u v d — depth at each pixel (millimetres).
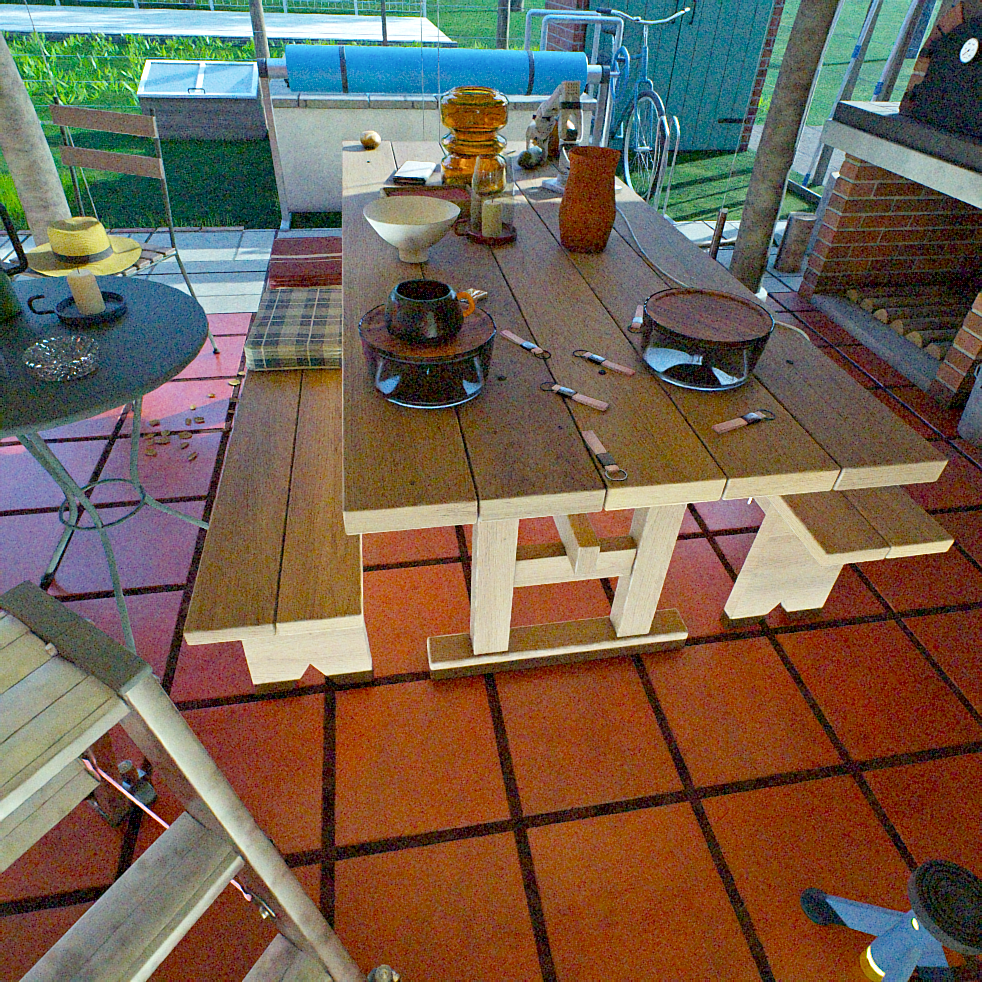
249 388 1604
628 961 1099
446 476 868
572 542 1289
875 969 1059
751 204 2970
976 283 3380
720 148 5766
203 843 720
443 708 1452
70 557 1759
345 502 820
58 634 636
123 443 2160
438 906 1152
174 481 2019
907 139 2462
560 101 1932
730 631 1650
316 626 1077
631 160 5432
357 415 972
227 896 1151
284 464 1377
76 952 639
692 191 4774
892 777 1368
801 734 1436
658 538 1344
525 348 1153
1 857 920
